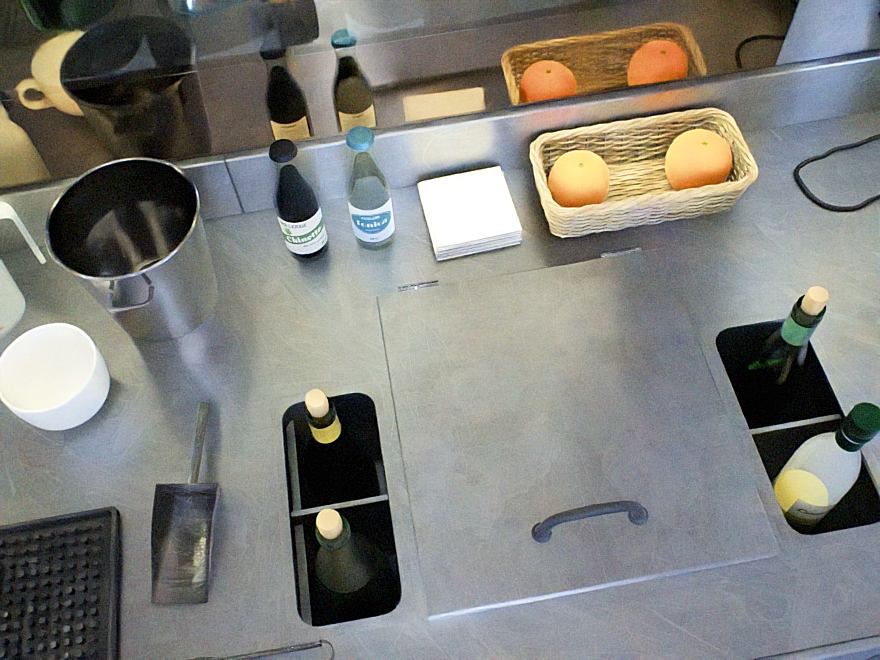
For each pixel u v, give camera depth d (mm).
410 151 1083
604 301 1015
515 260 1068
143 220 1042
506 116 1061
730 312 1013
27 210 1057
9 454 961
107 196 996
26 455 960
